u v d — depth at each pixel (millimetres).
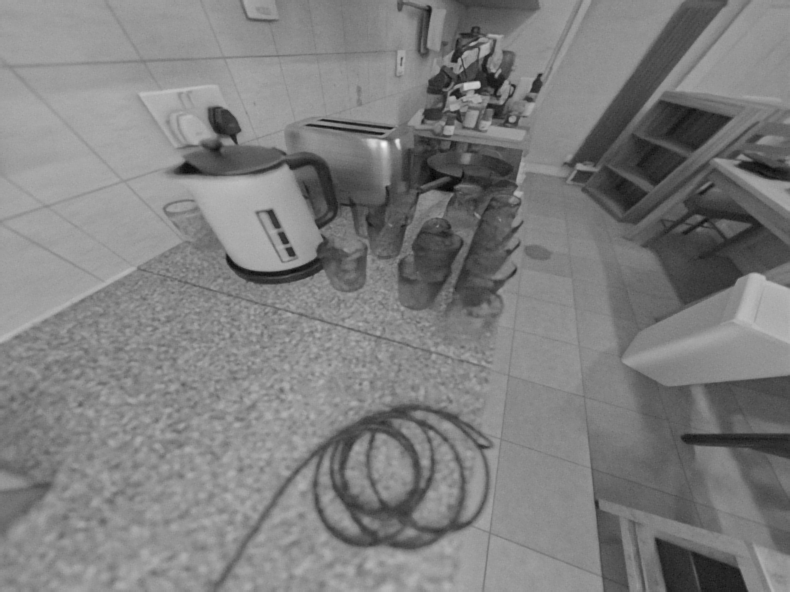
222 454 257
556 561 770
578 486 904
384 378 321
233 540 214
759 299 904
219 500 232
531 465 942
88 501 227
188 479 241
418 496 232
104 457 250
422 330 376
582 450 985
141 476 241
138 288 409
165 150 414
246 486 240
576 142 2705
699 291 1679
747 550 512
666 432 1046
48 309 363
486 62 1132
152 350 333
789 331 804
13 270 319
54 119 302
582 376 1207
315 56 612
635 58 2098
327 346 350
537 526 824
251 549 211
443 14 1069
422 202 667
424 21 990
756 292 907
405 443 271
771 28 1740
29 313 347
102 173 357
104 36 311
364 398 302
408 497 235
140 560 204
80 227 359
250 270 414
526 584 734
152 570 200
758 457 997
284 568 204
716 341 906
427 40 1021
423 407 290
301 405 293
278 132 602
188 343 343
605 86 2287
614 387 1175
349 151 497
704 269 1854
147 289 408
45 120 296
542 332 1380
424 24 1002
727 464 974
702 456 990
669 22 1869
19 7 255
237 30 439
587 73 2252
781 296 922
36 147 298
